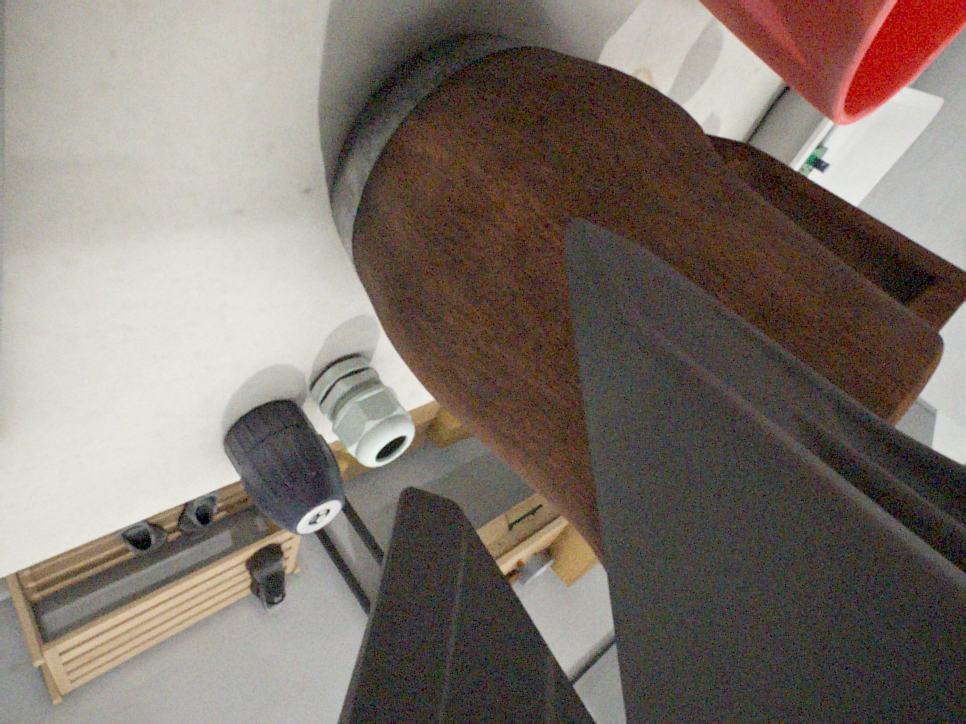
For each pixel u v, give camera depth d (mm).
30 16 129
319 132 196
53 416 207
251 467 264
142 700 1516
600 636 2032
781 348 69
